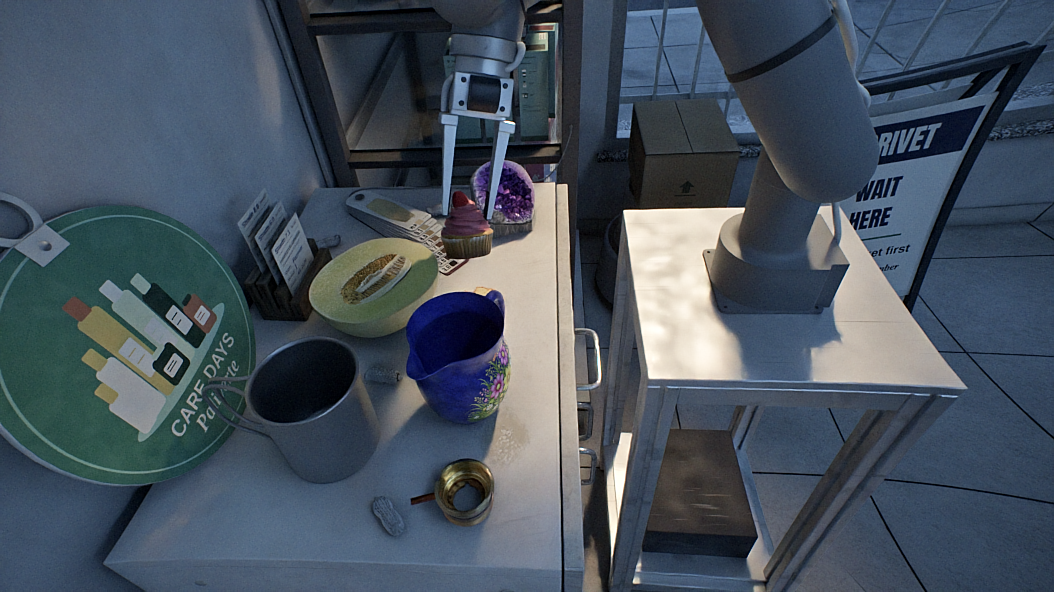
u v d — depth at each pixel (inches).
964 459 56.43
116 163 21.77
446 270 30.15
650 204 60.32
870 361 26.50
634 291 31.15
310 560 19.76
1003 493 54.37
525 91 37.15
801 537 37.37
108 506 21.53
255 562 20.14
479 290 28.72
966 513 53.03
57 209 19.43
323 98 36.79
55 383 17.74
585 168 77.91
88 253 19.38
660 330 28.80
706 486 45.36
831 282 27.93
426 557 19.49
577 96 35.49
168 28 24.88
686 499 44.72
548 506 20.45
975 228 79.82
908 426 27.86
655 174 57.75
